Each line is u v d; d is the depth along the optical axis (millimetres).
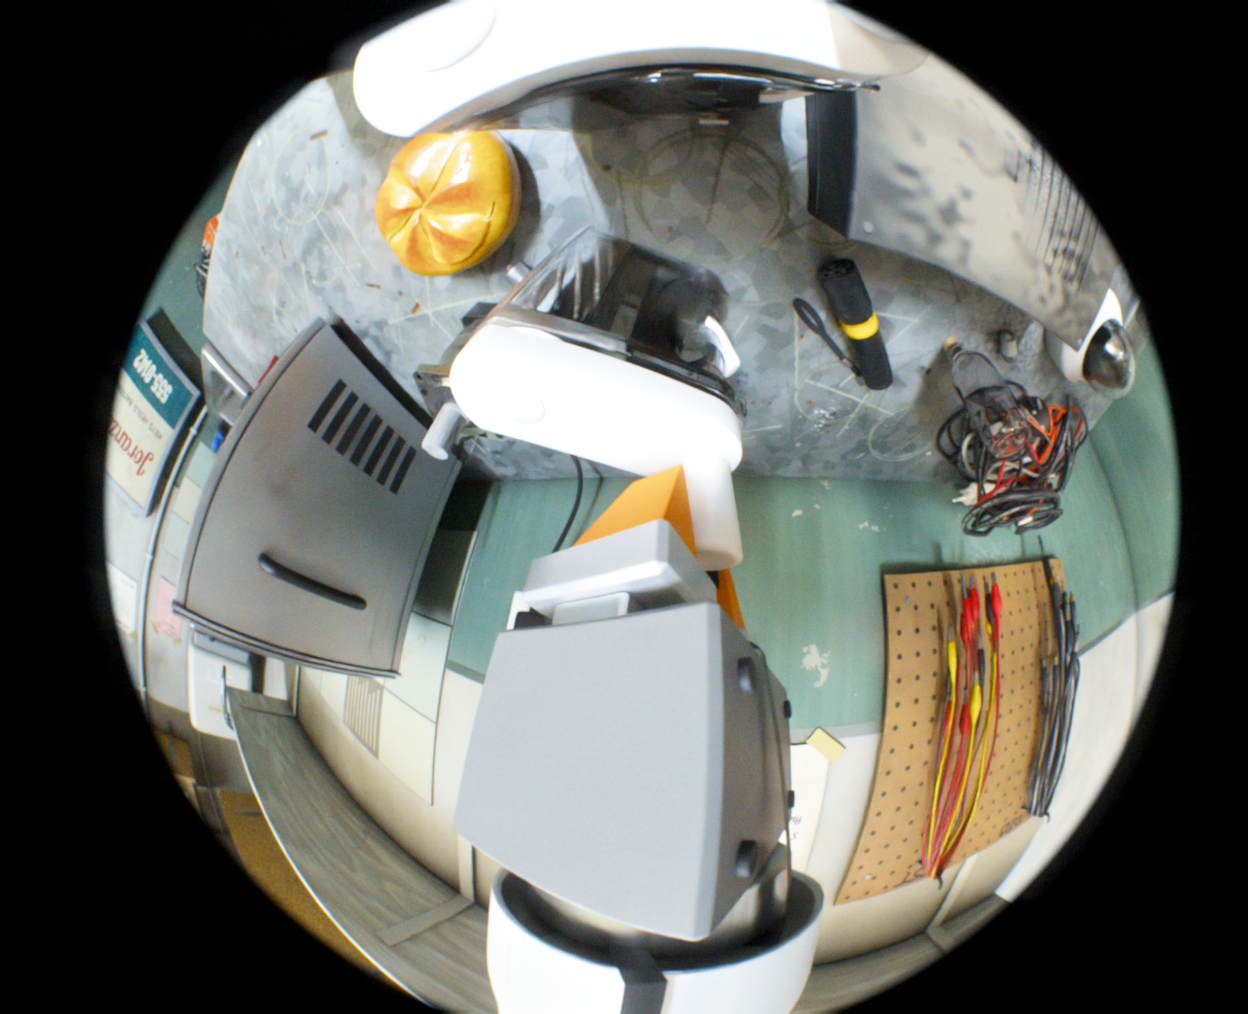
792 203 101
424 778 249
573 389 88
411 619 374
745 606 294
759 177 92
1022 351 96
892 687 200
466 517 439
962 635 176
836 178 59
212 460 322
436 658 335
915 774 143
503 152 72
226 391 242
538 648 51
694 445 106
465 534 421
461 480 469
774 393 238
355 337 195
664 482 94
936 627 209
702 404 95
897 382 189
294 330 160
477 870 173
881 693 212
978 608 178
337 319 169
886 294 130
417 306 178
